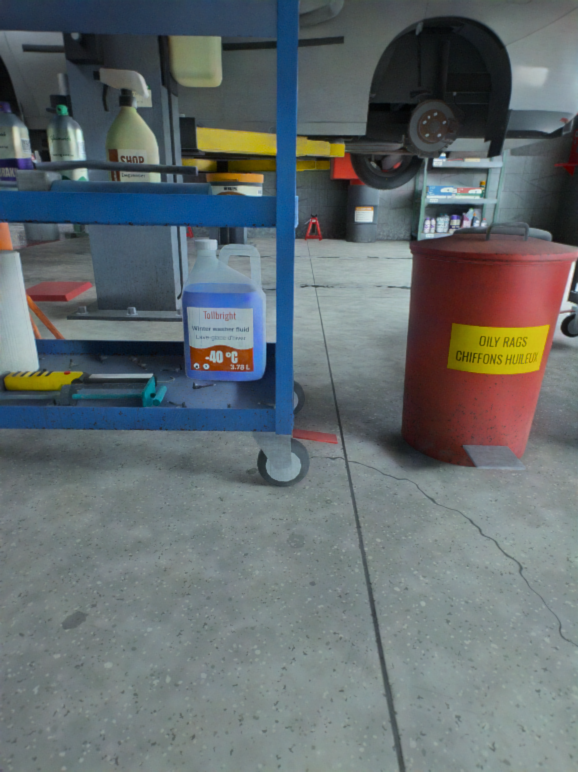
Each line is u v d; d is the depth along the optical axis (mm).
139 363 1165
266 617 656
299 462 921
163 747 502
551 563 762
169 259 2203
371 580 722
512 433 1007
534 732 523
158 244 2181
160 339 1904
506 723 531
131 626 640
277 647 613
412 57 2926
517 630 643
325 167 4207
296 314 2344
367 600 686
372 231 6074
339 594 695
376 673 582
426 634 635
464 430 1000
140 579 717
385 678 576
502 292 886
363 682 571
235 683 568
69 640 619
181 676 575
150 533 814
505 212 6403
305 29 2562
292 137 692
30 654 601
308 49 2593
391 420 1240
